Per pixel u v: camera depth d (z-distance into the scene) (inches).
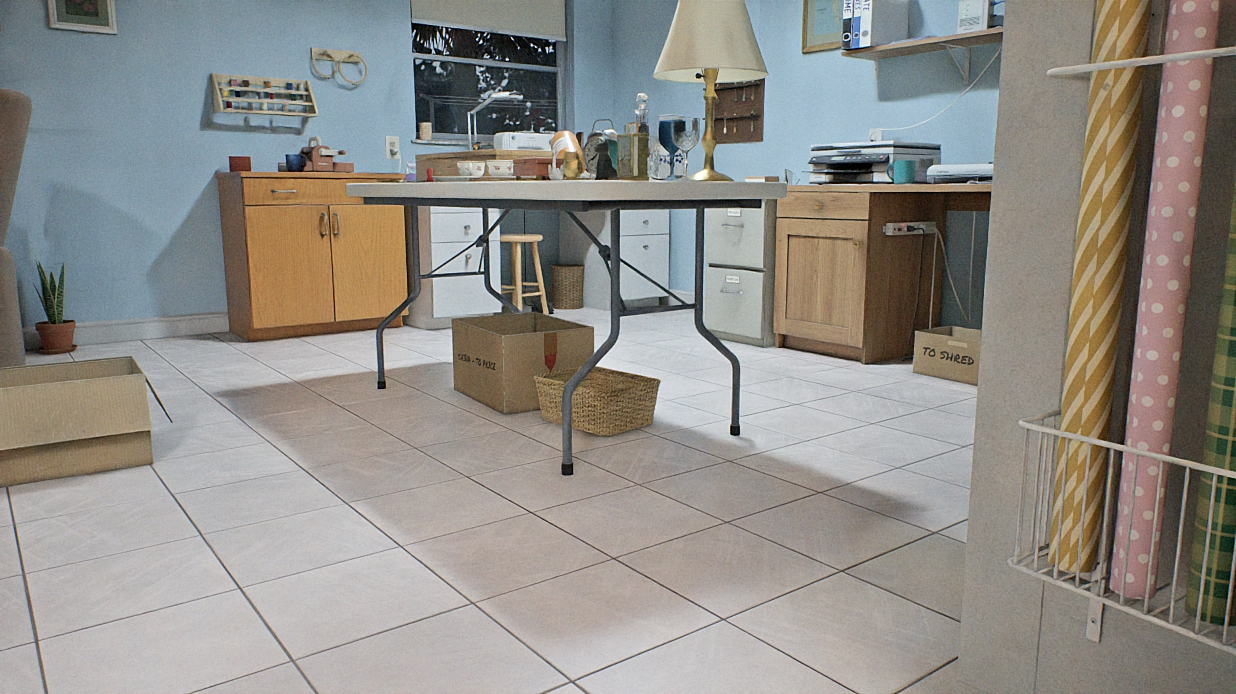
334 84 181.74
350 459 92.12
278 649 54.06
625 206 86.84
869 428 104.29
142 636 55.62
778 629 56.57
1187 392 36.37
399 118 191.25
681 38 88.48
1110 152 35.38
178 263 168.30
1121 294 36.45
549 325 125.56
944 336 130.39
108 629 56.51
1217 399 32.95
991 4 137.35
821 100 171.87
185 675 51.16
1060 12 39.23
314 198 163.84
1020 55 41.00
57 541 70.61
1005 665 44.72
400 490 82.65
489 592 61.72
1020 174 41.55
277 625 57.01
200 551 68.66
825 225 144.73
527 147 193.68
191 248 169.34
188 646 54.41
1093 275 36.34
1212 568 33.57
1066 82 39.30
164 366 140.53
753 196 89.99
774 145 182.80
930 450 95.49
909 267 146.21
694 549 69.13
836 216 142.73
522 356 110.14
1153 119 36.58
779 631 56.31
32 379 93.12
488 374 113.13
